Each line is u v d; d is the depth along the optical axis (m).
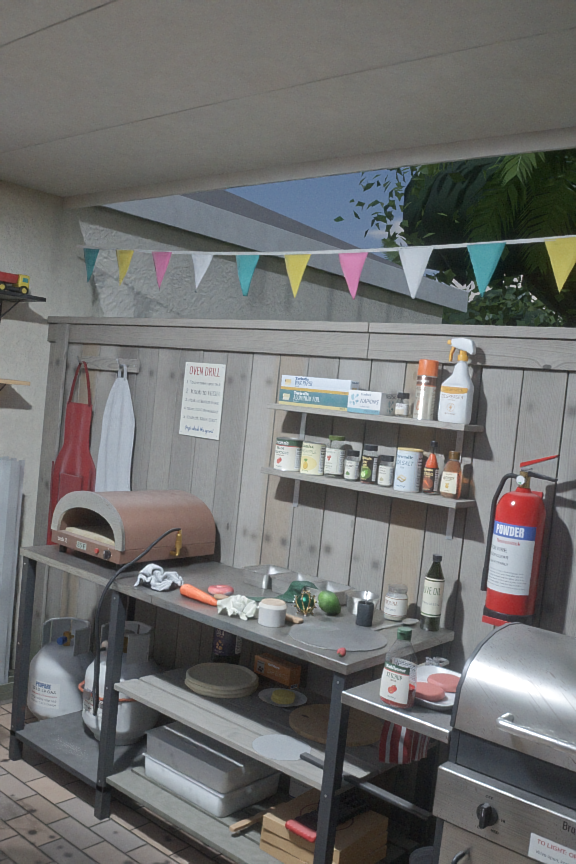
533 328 2.495
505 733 1.745
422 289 6.757
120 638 2.848
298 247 5.539
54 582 4.125
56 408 4.086
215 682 2.865
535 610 2.493
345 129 2.712
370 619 2.578
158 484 3.632
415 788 2.637
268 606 2.463
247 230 5.157
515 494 2.398
